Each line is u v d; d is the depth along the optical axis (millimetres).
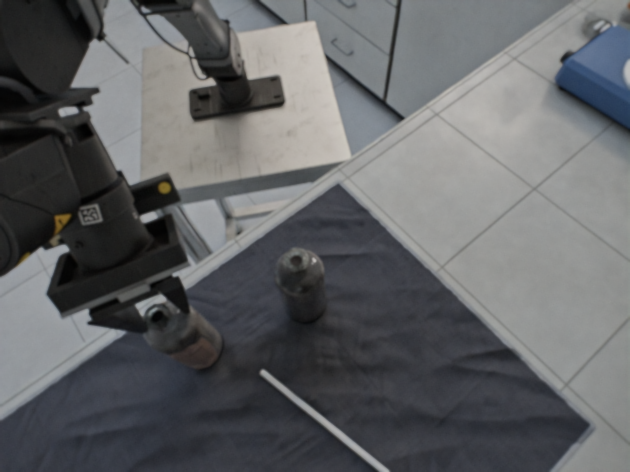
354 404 481
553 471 443
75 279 330
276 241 583
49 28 244
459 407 475
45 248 351
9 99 248
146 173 718
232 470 456
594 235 566
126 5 2273
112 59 2080
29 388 507
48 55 242
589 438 456
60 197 237
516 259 555
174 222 349
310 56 834
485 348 503
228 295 549
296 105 775
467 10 1154
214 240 1586
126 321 342
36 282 1538
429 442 460
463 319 521
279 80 793
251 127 756
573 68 643
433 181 618
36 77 233
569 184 605
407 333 515
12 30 216
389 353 505
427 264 557
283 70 819
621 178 606
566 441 455
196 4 475
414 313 527
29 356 1414
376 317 526
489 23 1124
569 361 493
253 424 476
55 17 249
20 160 212
